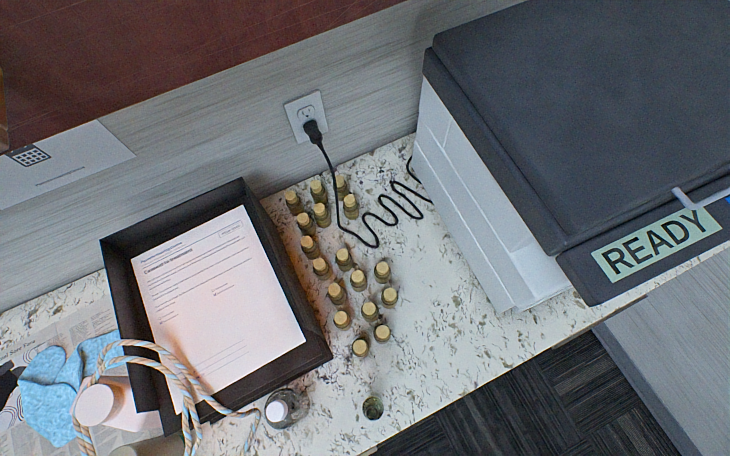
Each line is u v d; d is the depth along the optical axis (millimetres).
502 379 1496
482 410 1455
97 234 700
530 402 1458
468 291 735
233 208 660
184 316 585
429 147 699
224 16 149
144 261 626
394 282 749
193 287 604
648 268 437
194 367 554
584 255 447
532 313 713
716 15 505
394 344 702
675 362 1212
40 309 761
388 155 871
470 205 628
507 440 1411
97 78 147
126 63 147
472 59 494
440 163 679
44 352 719
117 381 555
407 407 658
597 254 446
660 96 455
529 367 1509
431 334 706
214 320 581
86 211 638
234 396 537
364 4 173
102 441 659
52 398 674
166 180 662
